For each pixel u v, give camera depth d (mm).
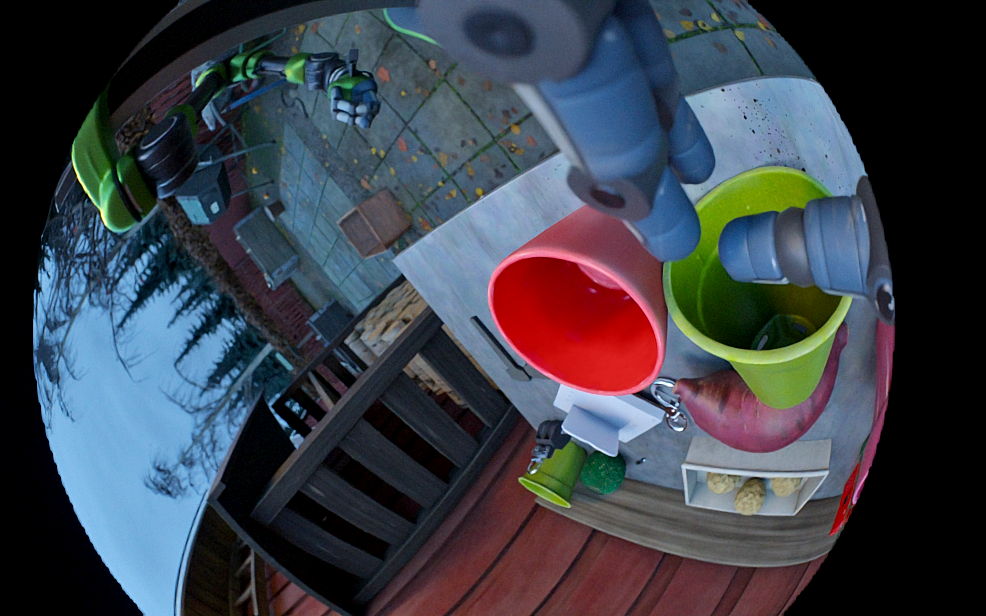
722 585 171
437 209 1552
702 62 335
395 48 853
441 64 845
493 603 421
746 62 204
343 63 358
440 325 732
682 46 338
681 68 404
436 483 717
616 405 297
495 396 840
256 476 677
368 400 620
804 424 80
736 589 142
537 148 947
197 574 630
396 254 2208
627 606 269
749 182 90
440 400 1262
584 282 222
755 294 125
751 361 65
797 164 55
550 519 537
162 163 213
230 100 1210
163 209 2519
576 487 540
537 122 862
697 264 129
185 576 477
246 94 1379
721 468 208
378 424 1455
